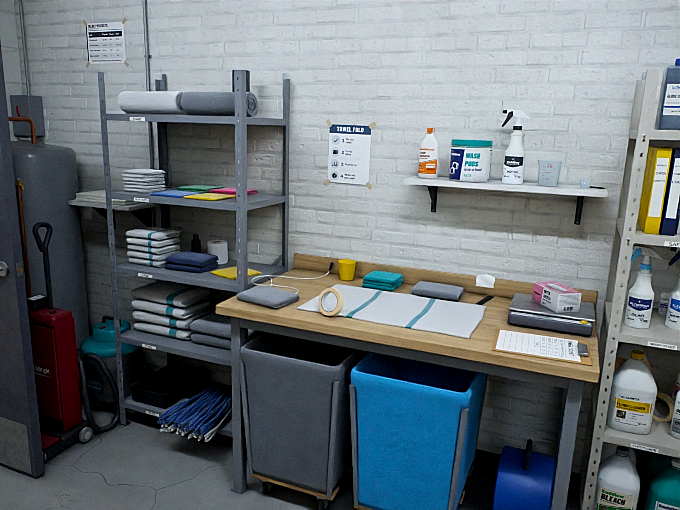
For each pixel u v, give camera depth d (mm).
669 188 1895
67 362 2815
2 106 2239
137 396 3047
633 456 2327
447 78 2484
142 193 2787
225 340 2815
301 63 2739
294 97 2792
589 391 2513
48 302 2802
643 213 2031
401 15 2509
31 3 3330
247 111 2501
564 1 2246
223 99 2523
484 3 2362
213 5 2862
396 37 2537
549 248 2456
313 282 2695
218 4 2851
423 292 2493
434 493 2140
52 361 2756
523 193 2454
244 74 2392
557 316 2126
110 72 3207
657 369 2383
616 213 2327
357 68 2637
